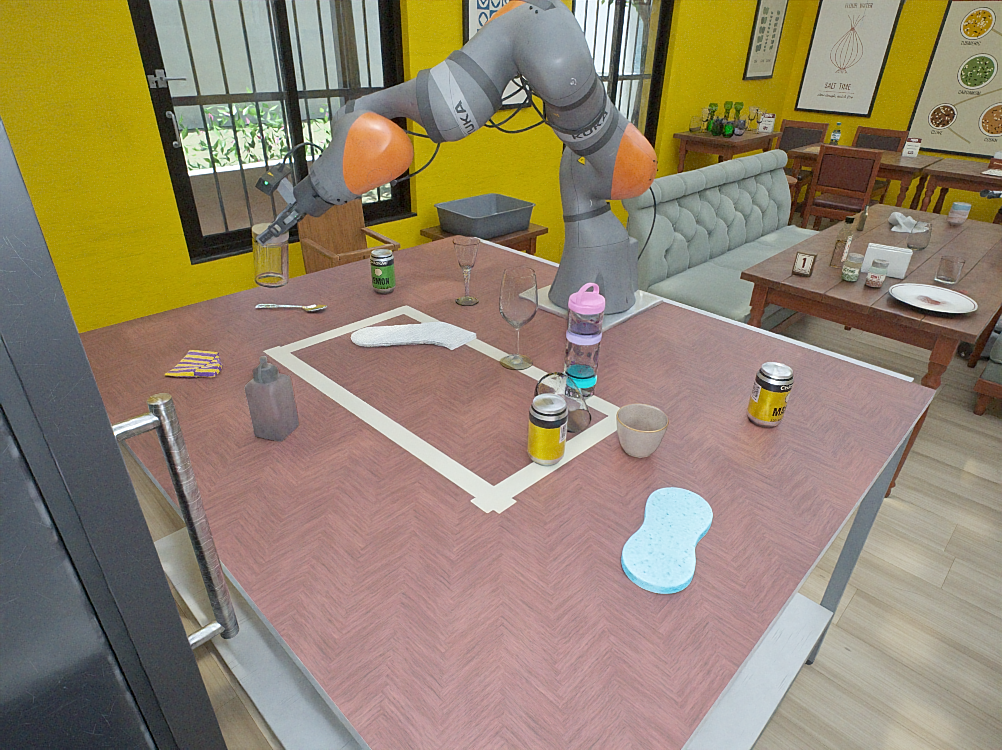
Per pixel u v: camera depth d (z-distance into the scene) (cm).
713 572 85.4
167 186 238.3
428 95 111.7
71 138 211.5
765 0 502.8
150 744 67.3
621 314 160.2
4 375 46.2
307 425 114.9
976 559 211.2
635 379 132.7
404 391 126.4
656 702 68.6
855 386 132.0
